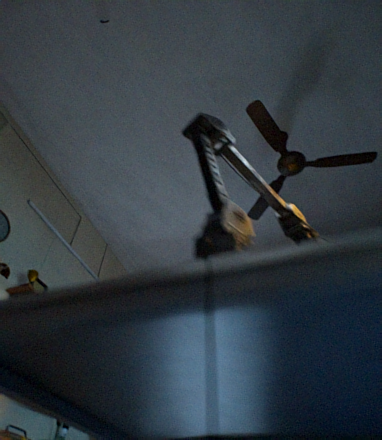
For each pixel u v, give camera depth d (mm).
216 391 899
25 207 2415
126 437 1314
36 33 2156
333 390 860
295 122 2530
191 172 2906
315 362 739
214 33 2116
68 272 2741
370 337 645
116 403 1014
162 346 708
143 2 2010
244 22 2065
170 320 625
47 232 2595
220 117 2527
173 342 692
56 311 577
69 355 765
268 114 2069
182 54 2214
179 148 2737
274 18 2043
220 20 2062
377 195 3004
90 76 2342
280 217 1048
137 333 669
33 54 2249
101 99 2460
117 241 3585
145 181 2996
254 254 506
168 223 3368
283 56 2197
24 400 893
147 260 3813
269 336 657
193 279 527
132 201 3175
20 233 2307
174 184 3008
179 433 1252
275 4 1991
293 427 1128
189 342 689
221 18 2054
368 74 2257
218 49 2183
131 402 1000
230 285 493
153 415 1091
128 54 2227
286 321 612
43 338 706
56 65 2296
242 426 1145
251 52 2188
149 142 2708
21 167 2469
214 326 635
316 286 458
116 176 2969
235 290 483
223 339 673
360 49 2149
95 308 551
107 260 3430
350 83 2305
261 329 637
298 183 2944
